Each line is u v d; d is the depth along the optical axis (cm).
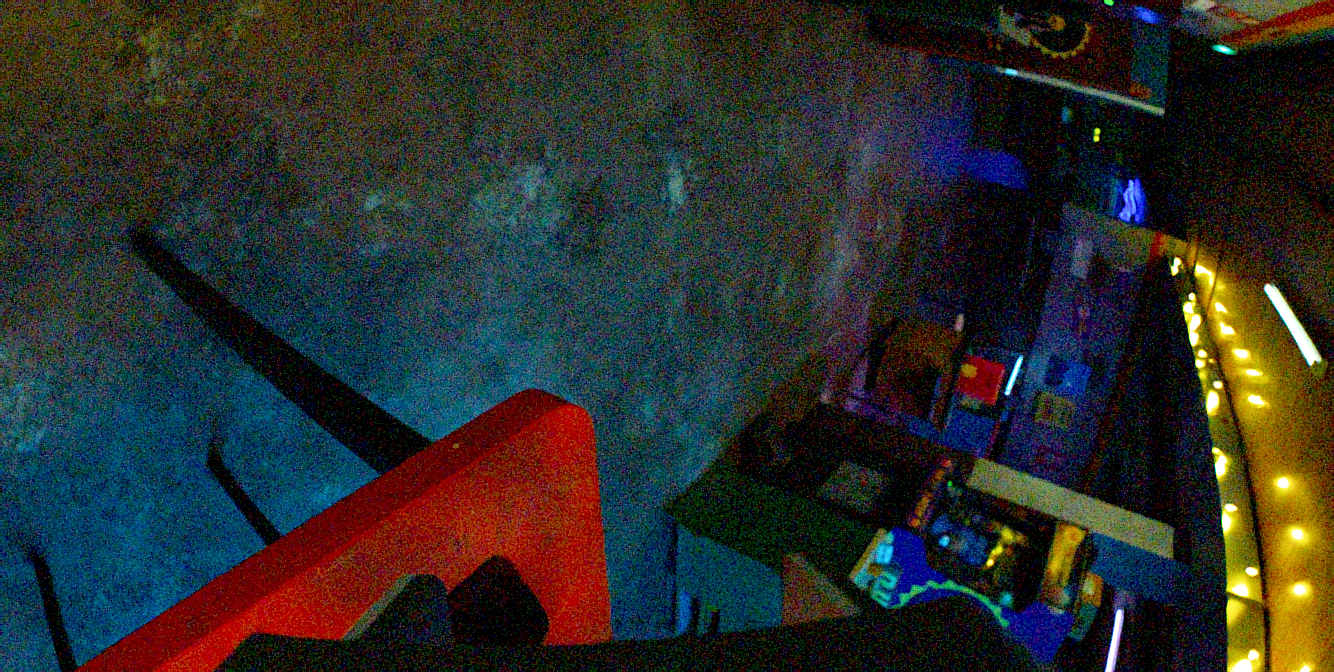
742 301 281.9
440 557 30.9
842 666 6.2
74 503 88.7
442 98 137.6
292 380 47.9
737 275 271.8
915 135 429.8
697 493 291.4
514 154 160.4
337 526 27.0
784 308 319.8
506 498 33.8
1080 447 746.2
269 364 50.6
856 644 6.6
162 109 87.3
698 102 215.3
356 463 147.9
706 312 260.1
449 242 152.9
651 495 267.9
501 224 164.5
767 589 256.3
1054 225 678.1
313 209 121.0
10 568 75.5
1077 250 669.4
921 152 452.4
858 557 253.0
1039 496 315.6
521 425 33.9
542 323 187.8
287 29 101.9
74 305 83.1
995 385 432.5
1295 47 196.6
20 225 69.8
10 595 75.2
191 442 110.4
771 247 289.8
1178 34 717.5
